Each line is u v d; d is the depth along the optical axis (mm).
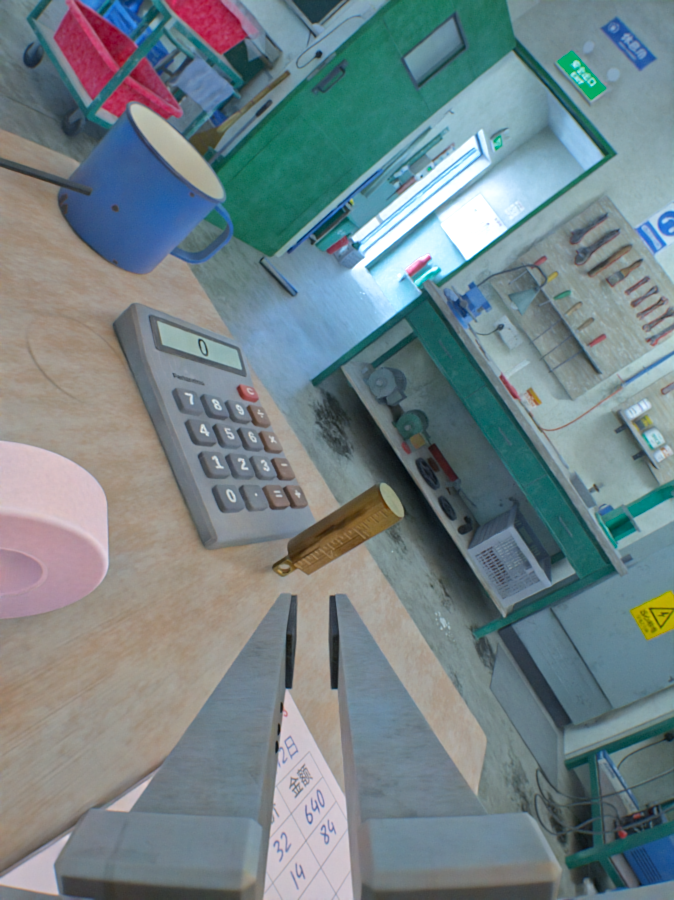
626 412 2850
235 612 282
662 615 2675
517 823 66
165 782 78
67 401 269
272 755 98
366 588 414
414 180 5703
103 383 300
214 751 87
